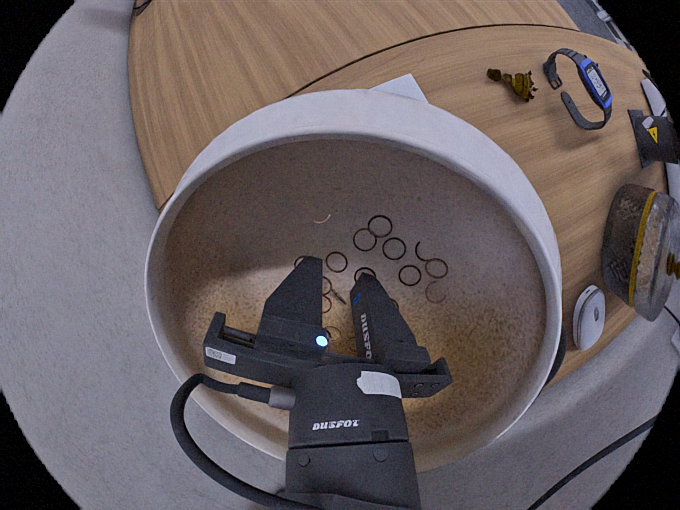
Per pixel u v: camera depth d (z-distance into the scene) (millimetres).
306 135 57
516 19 87
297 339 102
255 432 145
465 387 152
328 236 197
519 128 140
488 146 67
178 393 55
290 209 181
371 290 170
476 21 108
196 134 209
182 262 152
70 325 103
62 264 111
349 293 214
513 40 103
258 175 143
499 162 65
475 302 158
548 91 113
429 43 134
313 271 161
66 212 122
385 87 159
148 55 181
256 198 161
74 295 119
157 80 194
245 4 142
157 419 151
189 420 187
